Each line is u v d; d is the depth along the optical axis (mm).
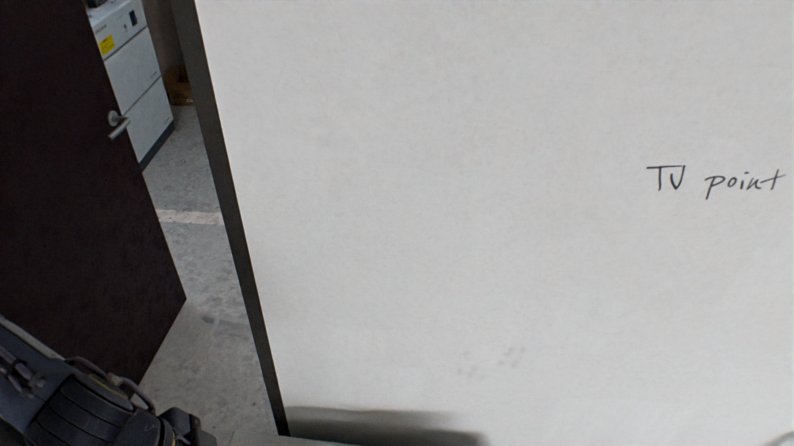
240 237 737
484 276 763
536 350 874
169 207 2930
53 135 1459
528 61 548
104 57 2710
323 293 806
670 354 864
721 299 771
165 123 3444
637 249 713
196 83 583
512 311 811
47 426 433
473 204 677
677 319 805
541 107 582
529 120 593
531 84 564
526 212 681
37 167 1410
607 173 635
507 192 661
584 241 709
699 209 663
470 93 575
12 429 1455
